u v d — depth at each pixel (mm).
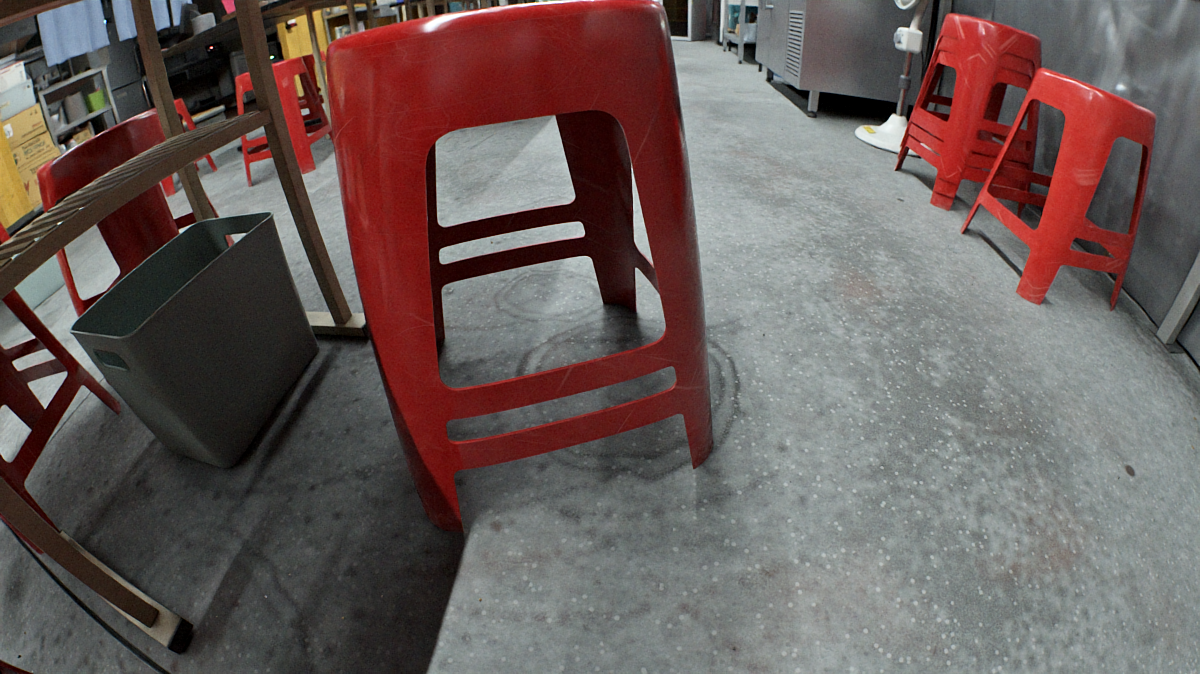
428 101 255
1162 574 288
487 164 1421
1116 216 805
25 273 202
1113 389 545
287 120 1467
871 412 571
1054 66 946
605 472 525
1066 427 504
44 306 952
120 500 441
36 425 374
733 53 4284
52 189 435
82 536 378
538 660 357
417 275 313
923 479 480
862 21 1578
